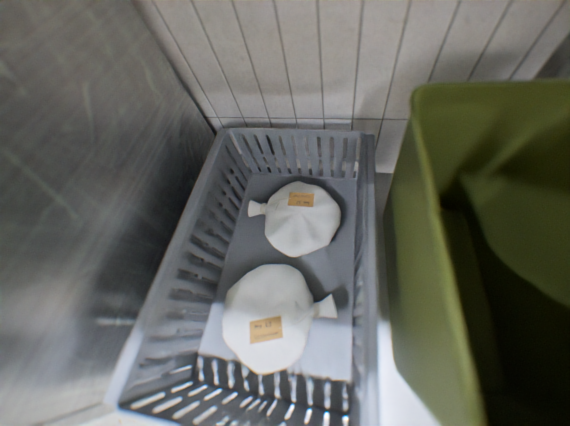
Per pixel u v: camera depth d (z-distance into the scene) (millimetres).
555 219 347
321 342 473
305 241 535
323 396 430
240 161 628
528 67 410
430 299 243
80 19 302
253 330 446
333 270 541
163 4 396
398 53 418
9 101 241
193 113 537
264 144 582
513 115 346
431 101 342
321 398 429
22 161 253
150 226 429
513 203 427
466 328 462
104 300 350
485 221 499
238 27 413
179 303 417
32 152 261
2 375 245
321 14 379
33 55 258
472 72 430
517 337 402
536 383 362
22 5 247
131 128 381
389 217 493
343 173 682
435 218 226
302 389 438
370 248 372
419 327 281
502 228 450
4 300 244
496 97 326
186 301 437
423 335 266
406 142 349
